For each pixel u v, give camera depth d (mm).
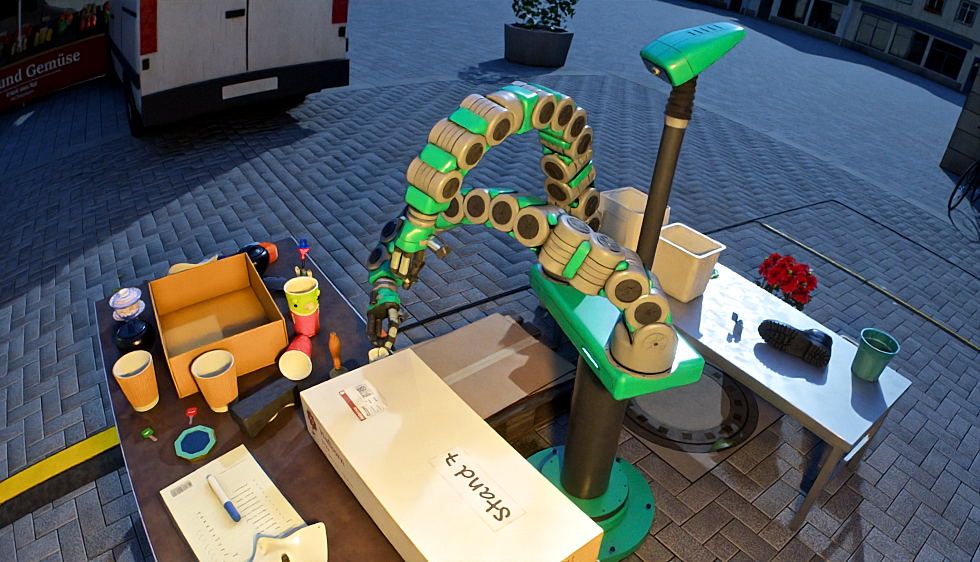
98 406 1851
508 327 2632
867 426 2047
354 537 996
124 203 3092
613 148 5519
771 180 5798
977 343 4012
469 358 2408
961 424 3146
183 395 1115
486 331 2574
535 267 1712
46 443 1615
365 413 1066
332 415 1041
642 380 1437
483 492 996
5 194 2876
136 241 2785
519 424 2313
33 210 2792
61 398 1800
